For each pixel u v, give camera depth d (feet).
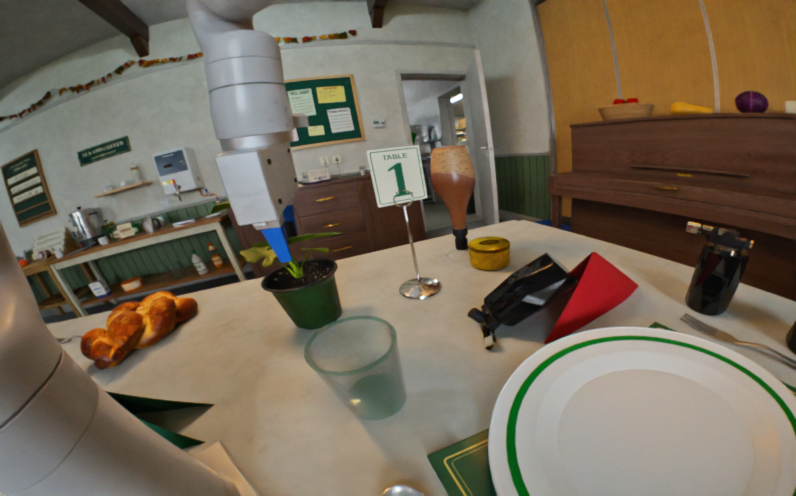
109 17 2.811
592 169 4.889
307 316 1.067
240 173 0.599
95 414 0.197
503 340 0.915
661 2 2.809
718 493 0.200
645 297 0.988
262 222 0.692
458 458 0.487
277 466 0.481
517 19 5.934
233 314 1.296
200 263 6.079
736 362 0.467
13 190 3.794
